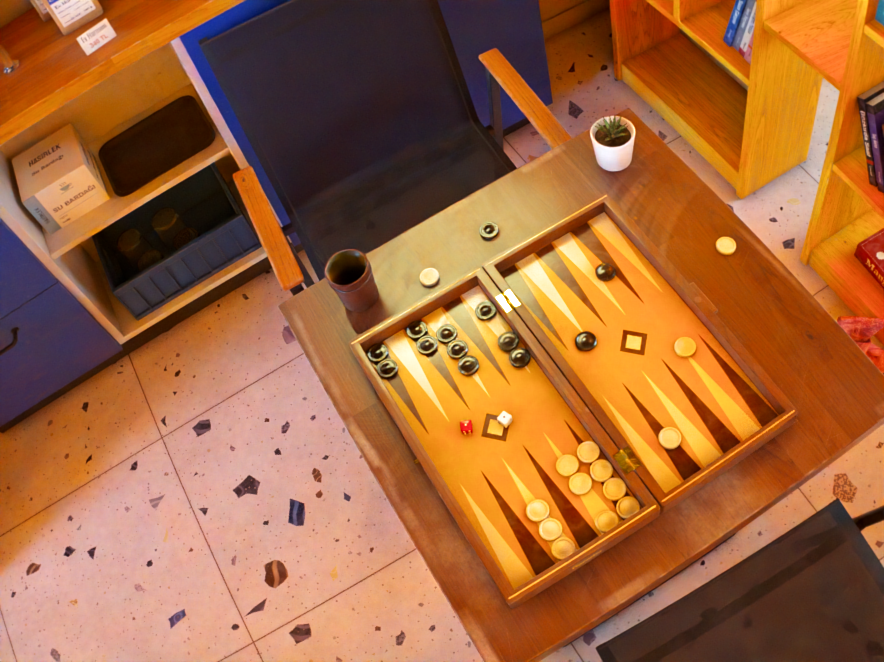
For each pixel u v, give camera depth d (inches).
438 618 73.40
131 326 88.59
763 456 45.26
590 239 53.47
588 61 101.22
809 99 80.06
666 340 49.30
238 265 89.70
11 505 86.30
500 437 48.34
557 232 53.45
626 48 95.09
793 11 67.17
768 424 44.76
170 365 90.99
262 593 77.18
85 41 62.66
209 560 79.61
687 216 53.37
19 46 66.27
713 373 47.79
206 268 88.40
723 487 44.90
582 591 43.71
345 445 82.89
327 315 54.61
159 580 79.45
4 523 85.40
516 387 49.62
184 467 84.83
